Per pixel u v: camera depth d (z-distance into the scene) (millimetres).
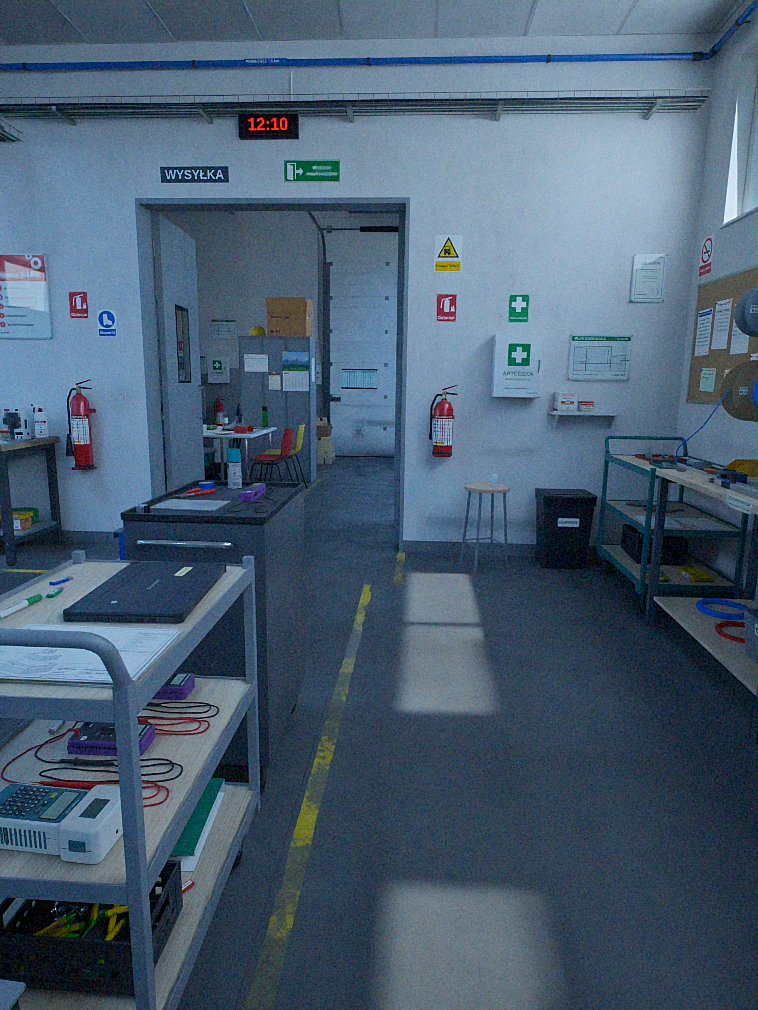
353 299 10477
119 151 4504
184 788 1250
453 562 4683
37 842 1069
